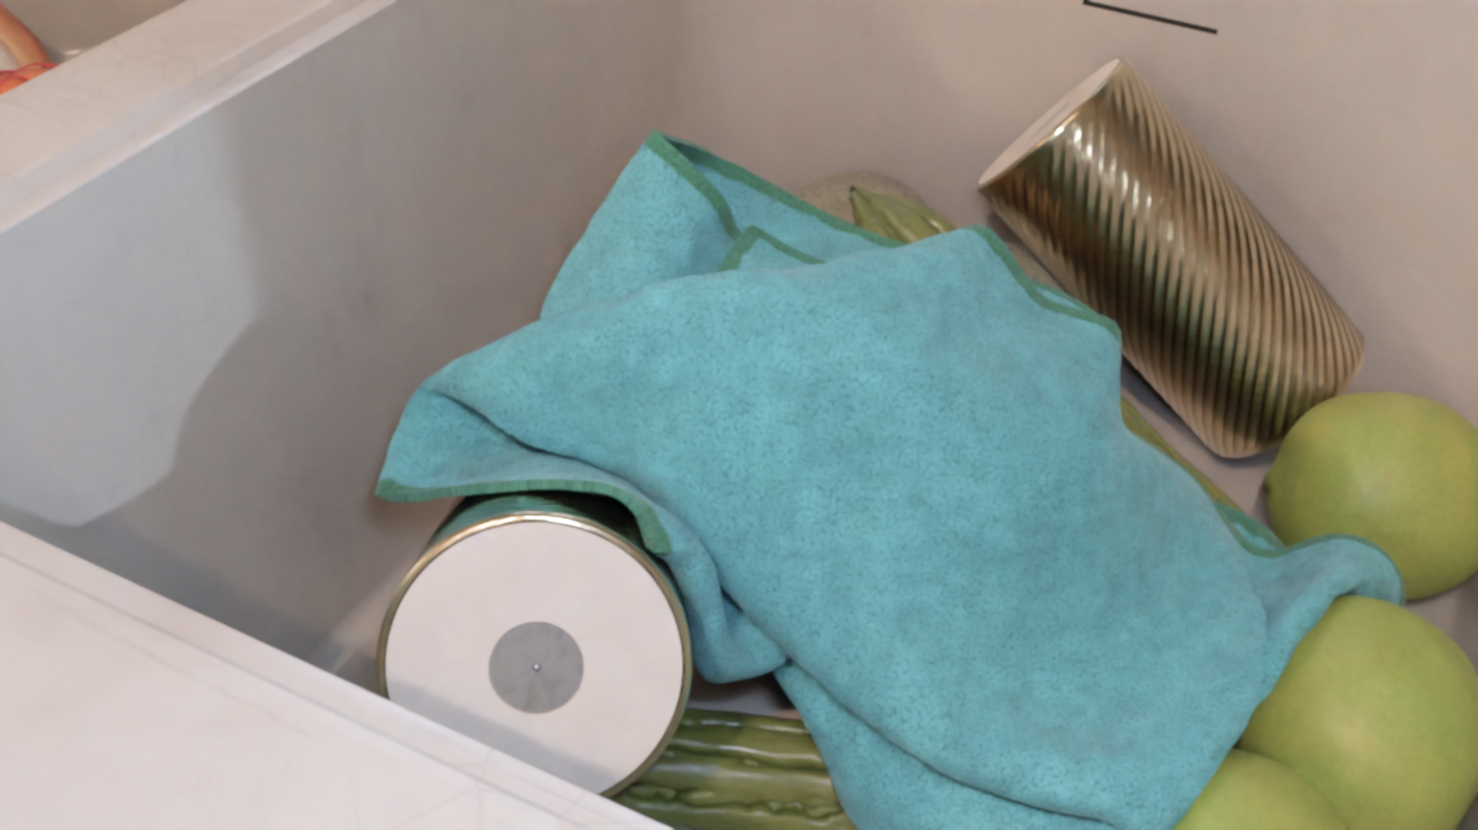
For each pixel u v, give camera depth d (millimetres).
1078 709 341
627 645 305
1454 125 467
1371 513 427
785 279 338
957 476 332
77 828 178
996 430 335
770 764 370
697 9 540
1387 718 350
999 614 342
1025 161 469
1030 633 345
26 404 307
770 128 579
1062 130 461
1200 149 478
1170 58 498
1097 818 317
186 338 345
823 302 334
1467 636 440
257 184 354
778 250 376
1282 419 478
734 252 369
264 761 187
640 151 365
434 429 365
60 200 301
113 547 340
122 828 178
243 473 377
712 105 566
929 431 330
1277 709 365
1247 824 315
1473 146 468
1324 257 509
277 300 372
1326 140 488
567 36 467
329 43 365
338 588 428
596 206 513
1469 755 354
